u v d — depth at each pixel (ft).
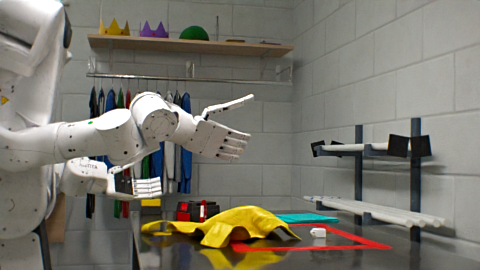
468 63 5.649
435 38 6.269
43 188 4.195
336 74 9.206
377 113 7.671
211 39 11.317
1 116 3.878
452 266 3.705
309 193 10.410
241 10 11.469
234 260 3.798
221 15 11.376
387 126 7.367
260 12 11.553
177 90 10.175
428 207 6.329
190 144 4.057
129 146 3.768
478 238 5.424
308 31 10.692
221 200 11.254
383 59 7.529
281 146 11.556
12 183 4.139
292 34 11.684
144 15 11.047
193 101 11.198
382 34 7.576
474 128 5.528
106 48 10.872
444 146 6.040
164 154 9.717
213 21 11.337
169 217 6.339
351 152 8.083
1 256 4.269
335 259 3.893
